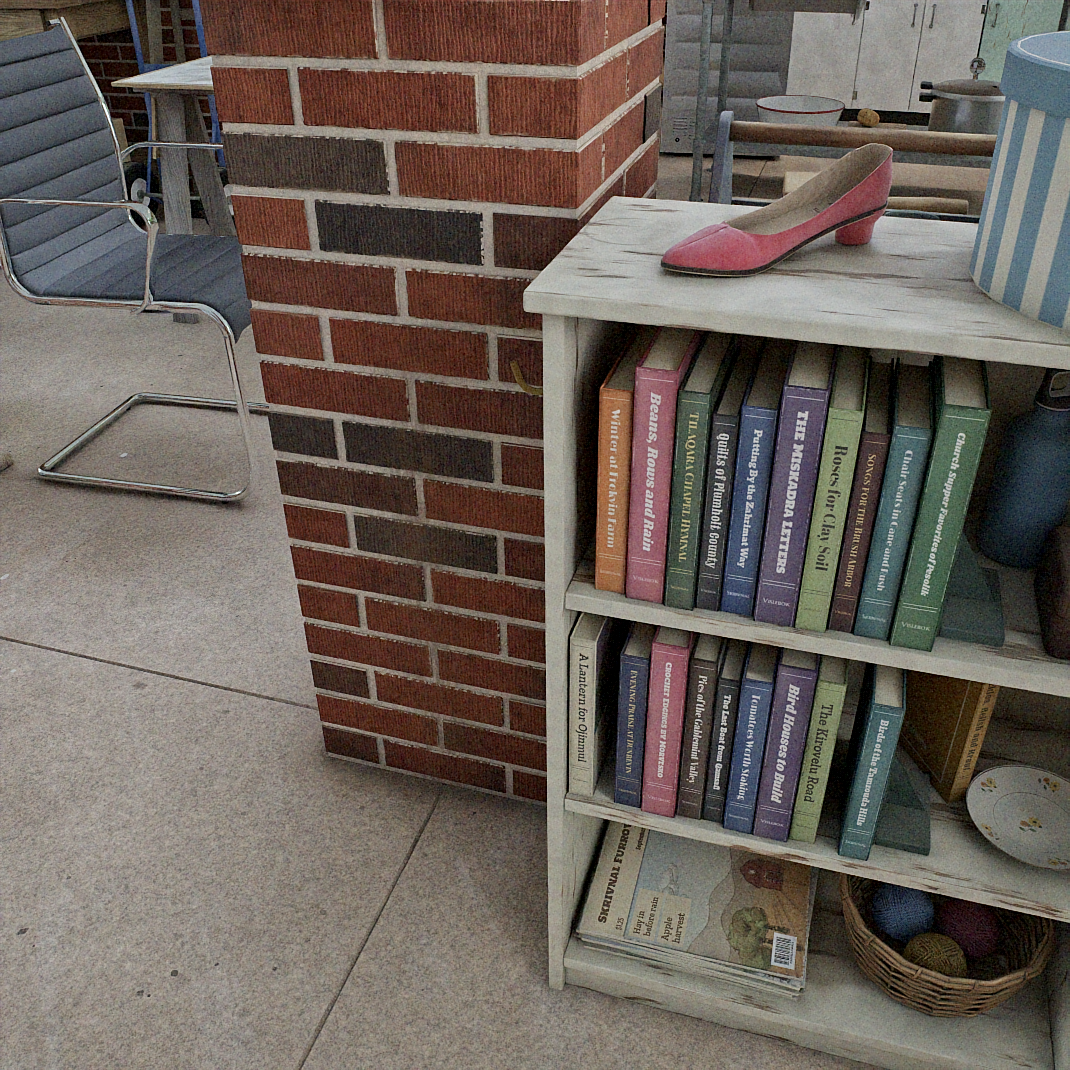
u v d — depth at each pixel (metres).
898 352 1.029
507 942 1.383
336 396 1.291
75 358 3.089
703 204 1.007
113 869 1.490
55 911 1.429
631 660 1.004
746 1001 1.230
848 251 0.879
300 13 1.047
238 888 1.461
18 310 3.446
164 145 2.419
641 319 0.788
